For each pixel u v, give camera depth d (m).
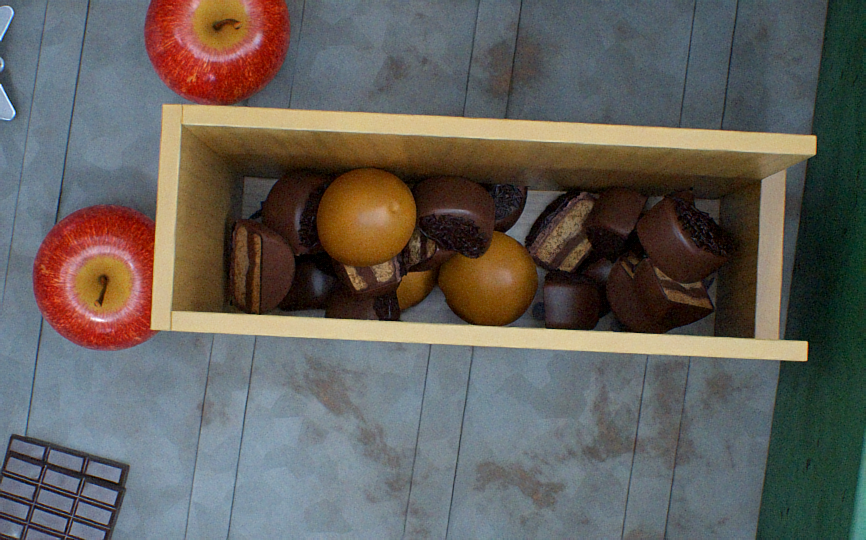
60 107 1.247
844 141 1.132
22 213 1.245
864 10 1.124
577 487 1.244
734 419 1.246
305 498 1.244
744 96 1.250
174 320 0.927
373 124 0.929
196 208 1.006
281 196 1.142
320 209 1.121
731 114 1.250
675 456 1.242
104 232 1.179
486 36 1.248
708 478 1.245
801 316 1.192
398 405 1.246
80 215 1.191
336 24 1.251
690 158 0.977
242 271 1.138
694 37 1.248
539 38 1.251
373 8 1.251
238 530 1.244
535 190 1.239
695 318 1.154
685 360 1.243
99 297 1.170
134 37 1.251
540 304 1.223
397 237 1.113
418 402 1.246
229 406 1.242
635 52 1.251
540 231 1.208
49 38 1.248
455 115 1.250
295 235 1.137
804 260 1.208
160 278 0.927
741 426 1.245
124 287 1.184
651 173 1.076
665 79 1.251
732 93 1.250
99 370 1.246
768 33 1.251
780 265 1.086
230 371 1.243
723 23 1.248
